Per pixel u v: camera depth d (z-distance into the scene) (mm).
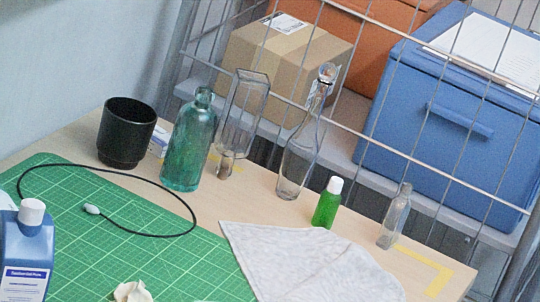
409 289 2124
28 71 2081
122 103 2206
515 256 2290
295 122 2456
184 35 2417
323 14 2664
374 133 2375
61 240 1949
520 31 2602
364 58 2658
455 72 2316
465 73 2318
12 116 2097
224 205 2184
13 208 1789
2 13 1929
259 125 2431
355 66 2670
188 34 2437
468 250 3268
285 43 2468
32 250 1677
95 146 2229
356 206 3348
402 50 2268
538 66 2452
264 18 2547
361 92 2681
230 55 2455
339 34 2663
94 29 2232
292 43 2478
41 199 2029
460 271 2223
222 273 1998
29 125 2165
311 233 2169
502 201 2277
